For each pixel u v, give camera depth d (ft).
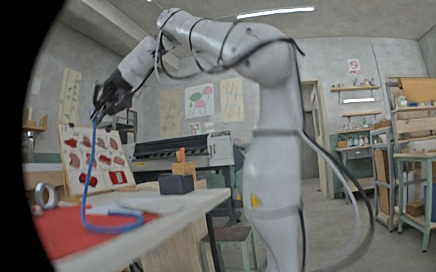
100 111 1.504
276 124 1.114
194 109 13.153
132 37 8.191
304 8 9.259
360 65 12.196
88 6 4.848
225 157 7.893
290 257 1.131
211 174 12.871
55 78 5.788
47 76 5.256
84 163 2.207
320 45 12.502
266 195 1.006
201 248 3.462
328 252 5.457
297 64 0.990
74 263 0.543
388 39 12.027
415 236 4.921
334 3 8.883
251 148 1.130
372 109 12.032
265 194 1.007
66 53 6.243
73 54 6.750
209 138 7.998
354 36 12.290
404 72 11.849
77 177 1.983
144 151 9.368
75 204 1.784
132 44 8.791
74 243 0.727
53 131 5.877
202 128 13.047
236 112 12.860
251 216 1.051
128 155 8.393
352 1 8.573
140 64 1.449
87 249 0.703
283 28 11.358
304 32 11.912
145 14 7.833
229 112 12.905
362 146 10.299
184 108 13.235
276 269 1.223
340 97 12.267
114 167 2.833
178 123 13.235
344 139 11.772
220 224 9.321
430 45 10.429
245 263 3.373
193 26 1.235
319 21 10.662
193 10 8.581
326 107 12.333
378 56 12.081
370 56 12.140
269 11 9.419
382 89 11.955
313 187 17.052
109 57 9.691
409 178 6.240
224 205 12.697
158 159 8.177
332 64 12.384
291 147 1.068
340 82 12.296
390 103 5.747
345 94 12.241
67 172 1.832
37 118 4.884
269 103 1.188
